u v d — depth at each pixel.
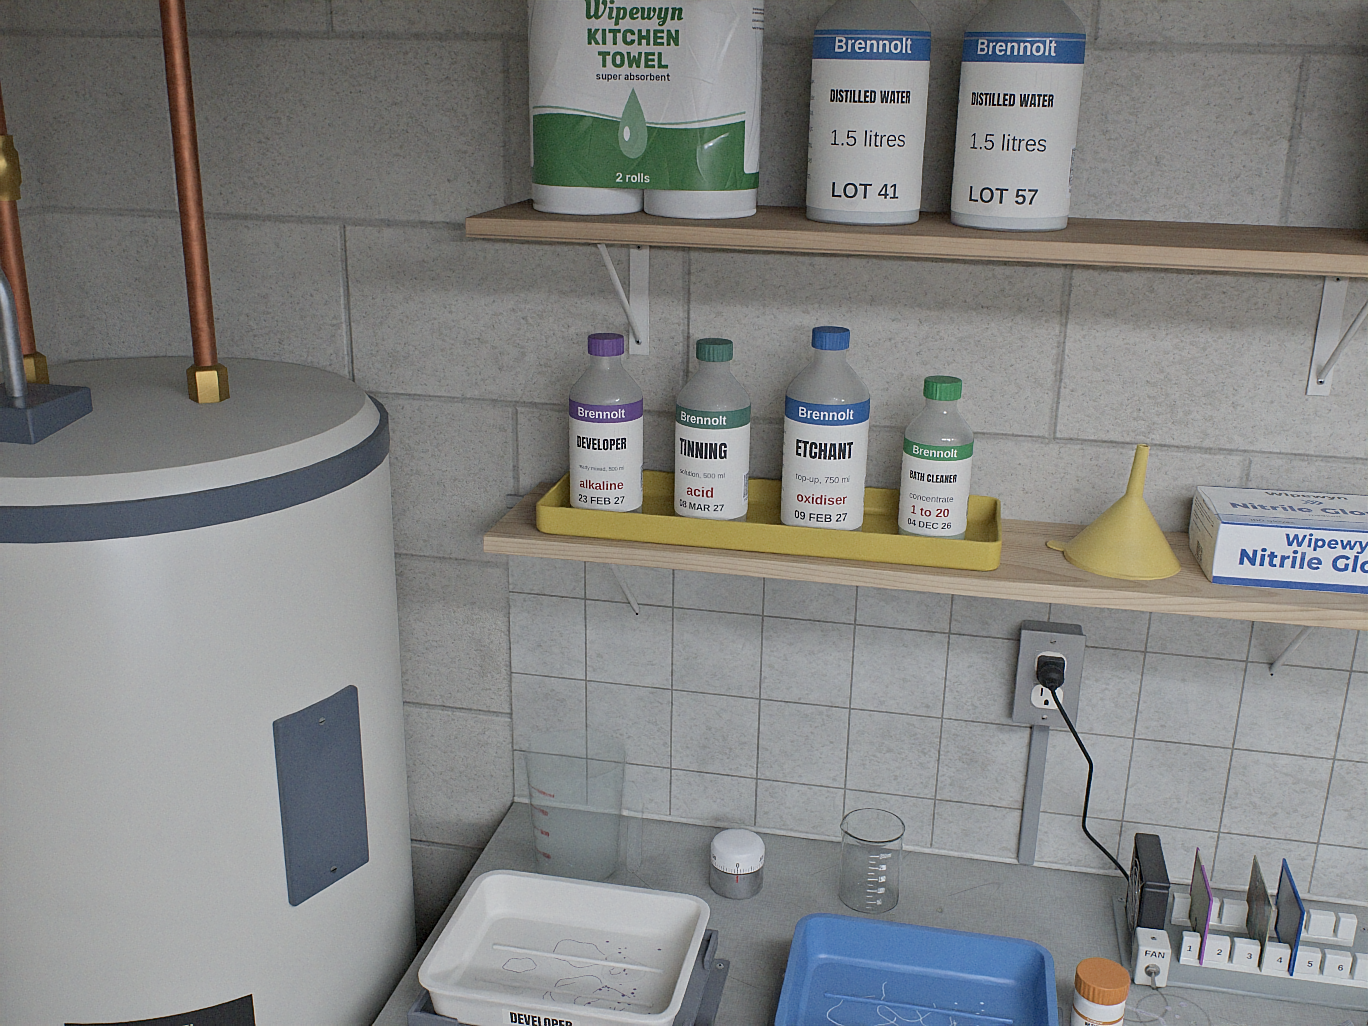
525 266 1.532
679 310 1.512
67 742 1.180
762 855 1.546
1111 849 1.599
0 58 1.538
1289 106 1.323
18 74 1.570
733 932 1.489
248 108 1.541
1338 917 1.469
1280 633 1.479
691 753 1.674
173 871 1.243
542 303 1.541
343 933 1.388
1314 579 1.305
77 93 1.578
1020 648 1.504
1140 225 1.332
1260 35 1.309
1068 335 1.434
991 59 1.220
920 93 1.263
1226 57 1.322
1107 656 1.527
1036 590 1.320
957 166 1.281
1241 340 1.400
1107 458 1.465
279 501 1.208
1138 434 1.451
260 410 1.313
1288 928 1.431
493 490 1.626
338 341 1.607
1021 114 1.222
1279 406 1.412
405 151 1.519
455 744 1.748
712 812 1.694
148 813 1.218
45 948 1.248
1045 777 1.588
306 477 1.228
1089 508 1.486
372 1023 1.459
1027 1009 1.311
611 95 1.289
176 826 1.231
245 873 1.280
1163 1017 1.366
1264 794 1.539
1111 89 1.352
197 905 1.263
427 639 1.708
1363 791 1.514
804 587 1.576
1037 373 1.453
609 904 1.420
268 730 1.258
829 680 1.606
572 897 1.427
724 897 1.552
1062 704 1.514
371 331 1.595
